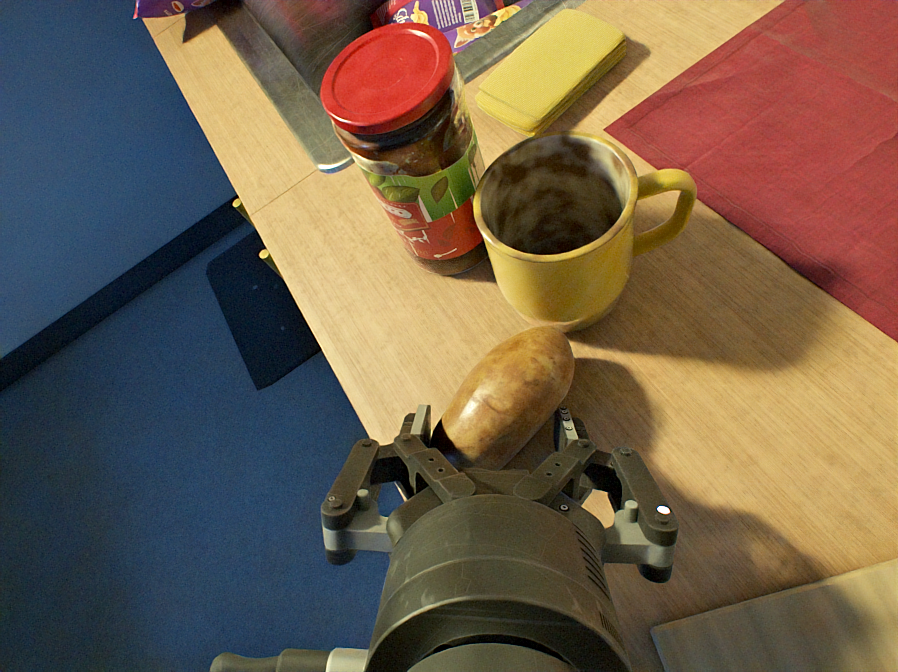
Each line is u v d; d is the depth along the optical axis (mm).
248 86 535
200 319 1655
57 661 1315
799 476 265
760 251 318
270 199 457
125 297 1756
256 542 1298
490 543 148
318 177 452
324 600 1195
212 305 1666
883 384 271
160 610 1295
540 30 421
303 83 508
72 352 1755
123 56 1271
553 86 393
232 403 1489
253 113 514
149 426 1538
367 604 1166
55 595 1394
